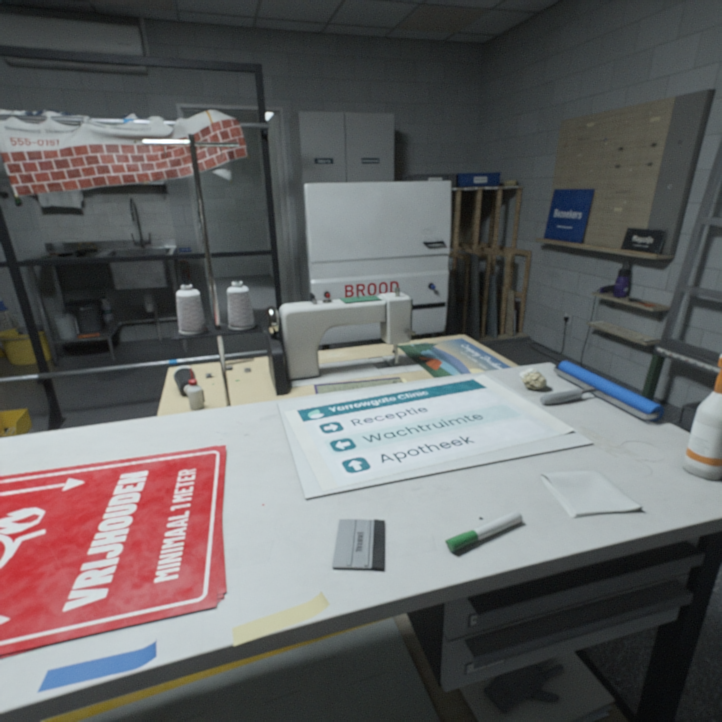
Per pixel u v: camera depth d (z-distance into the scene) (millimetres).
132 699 1192
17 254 4167
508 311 4435
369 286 3173
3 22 3495
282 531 736
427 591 625
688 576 927
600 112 3356
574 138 3611
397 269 3204
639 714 1100
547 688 1193
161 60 2557
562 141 3734
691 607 934
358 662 1263
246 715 1148
